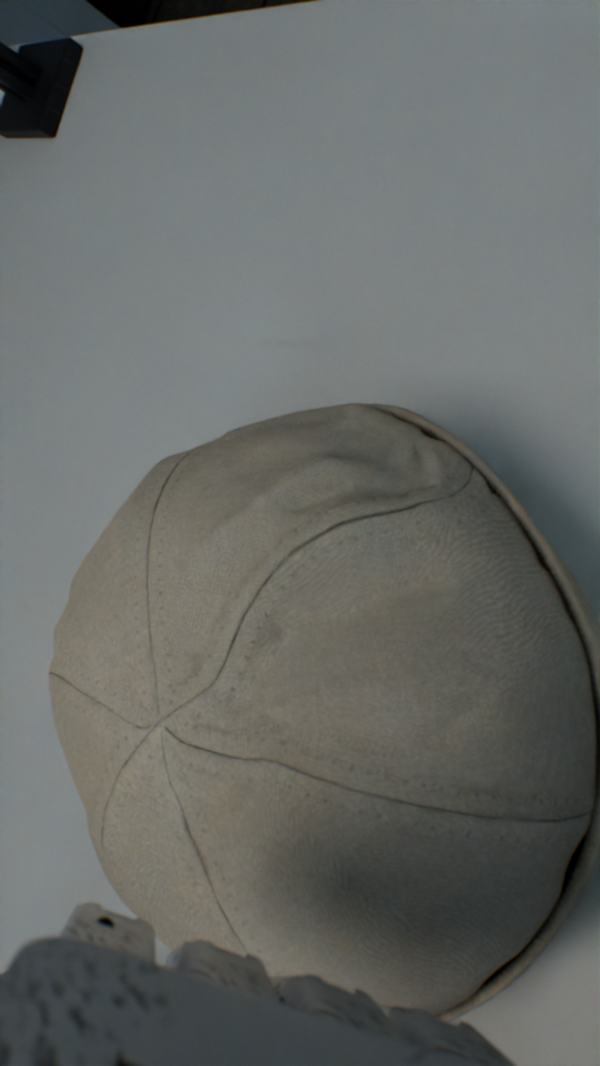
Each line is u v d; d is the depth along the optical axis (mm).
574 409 285
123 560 243
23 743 444
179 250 424
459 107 332
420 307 329
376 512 218
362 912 197
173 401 410
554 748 199
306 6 394
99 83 492
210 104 426
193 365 405
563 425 286
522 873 200
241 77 414
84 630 248
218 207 411
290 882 201
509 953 211
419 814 192
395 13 359
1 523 486
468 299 316
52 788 424
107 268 459
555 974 261
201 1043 76
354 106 366
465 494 231
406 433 252
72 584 272
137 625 229
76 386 461
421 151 340
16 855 434
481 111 325
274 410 369
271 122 396
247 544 223
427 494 226
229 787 206
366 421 259
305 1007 128
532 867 201
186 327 412
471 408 309
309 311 364
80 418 454
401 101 350
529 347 298
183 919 228
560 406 288
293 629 214
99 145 482
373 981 205
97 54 498
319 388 355
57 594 444
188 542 229
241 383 383
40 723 438
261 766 201
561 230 297
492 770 193
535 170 307
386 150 351
